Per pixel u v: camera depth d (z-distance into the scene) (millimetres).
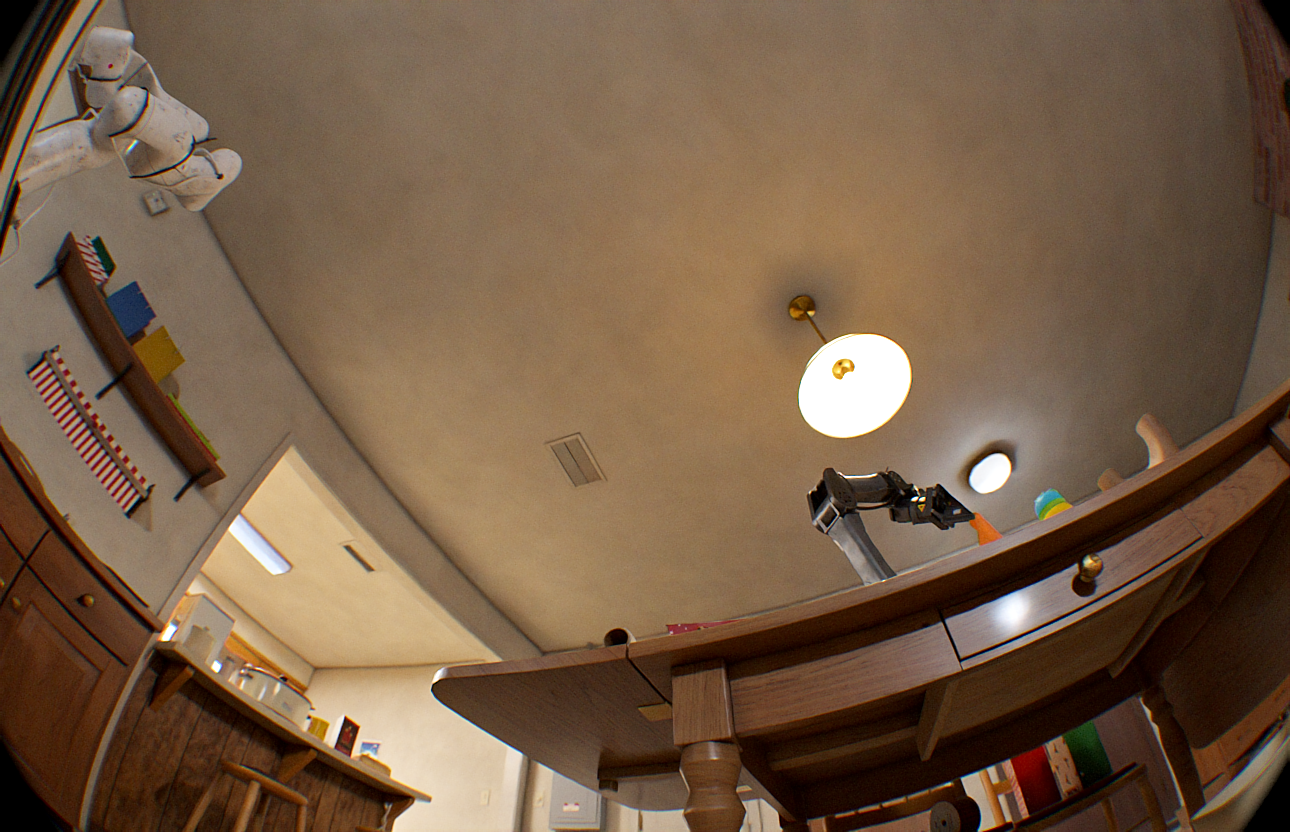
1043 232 1864
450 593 2950
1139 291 1985
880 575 830
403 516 2779
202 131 677
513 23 1468
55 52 144
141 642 818
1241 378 2294
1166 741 591
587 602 3315
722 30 1499
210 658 1371
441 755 3150
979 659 443
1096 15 1232
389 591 3330
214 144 1579
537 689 618
